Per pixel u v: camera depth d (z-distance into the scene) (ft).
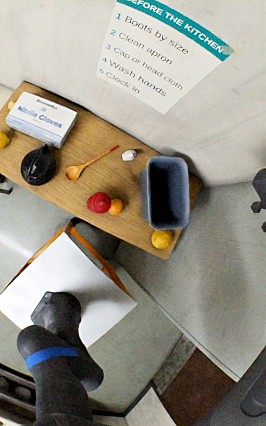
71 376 0.997
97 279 2.491
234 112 1.229
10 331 4.261
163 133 1.992
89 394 4.842
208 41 0.788
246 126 1.290
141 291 5.410
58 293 2.303
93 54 1.237
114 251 5.201
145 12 0.739
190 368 4.587
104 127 2.238
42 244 4.663
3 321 4.221
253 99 1.021
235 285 1.531
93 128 2.201
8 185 4.402
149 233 2.394
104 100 1.849
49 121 1.853
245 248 1.641
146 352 5.454
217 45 0.786
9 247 4.397
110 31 0.958
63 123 1.898
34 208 4.612
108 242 5.157
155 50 1.014
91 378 1.238
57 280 2.340
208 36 0.755
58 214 4.793
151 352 5.504
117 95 1.683
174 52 0.973
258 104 1.034
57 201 2.090
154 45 0.975
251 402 0.227
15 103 1.731
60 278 2.352
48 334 1.280
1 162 1.891
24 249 4.519
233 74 0.929
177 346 5.622
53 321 1.709
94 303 2.473
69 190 2.129
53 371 0.974
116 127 2.281
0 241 4.324
